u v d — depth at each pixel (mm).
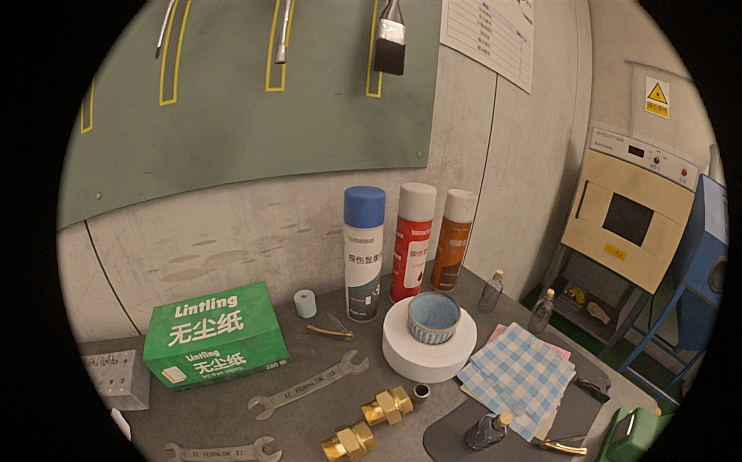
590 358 303
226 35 182
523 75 576
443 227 458
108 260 181
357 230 325
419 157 470
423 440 211
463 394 279
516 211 898
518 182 811
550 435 186
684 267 500
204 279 323
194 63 176
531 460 159
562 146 1004
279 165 322
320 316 409
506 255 1024
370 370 315
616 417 161
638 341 1010
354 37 287
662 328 817
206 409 185
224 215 312
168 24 113
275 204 360
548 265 1828
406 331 335
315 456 178
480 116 547
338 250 474
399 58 297
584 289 1392
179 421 146
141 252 229
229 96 232
